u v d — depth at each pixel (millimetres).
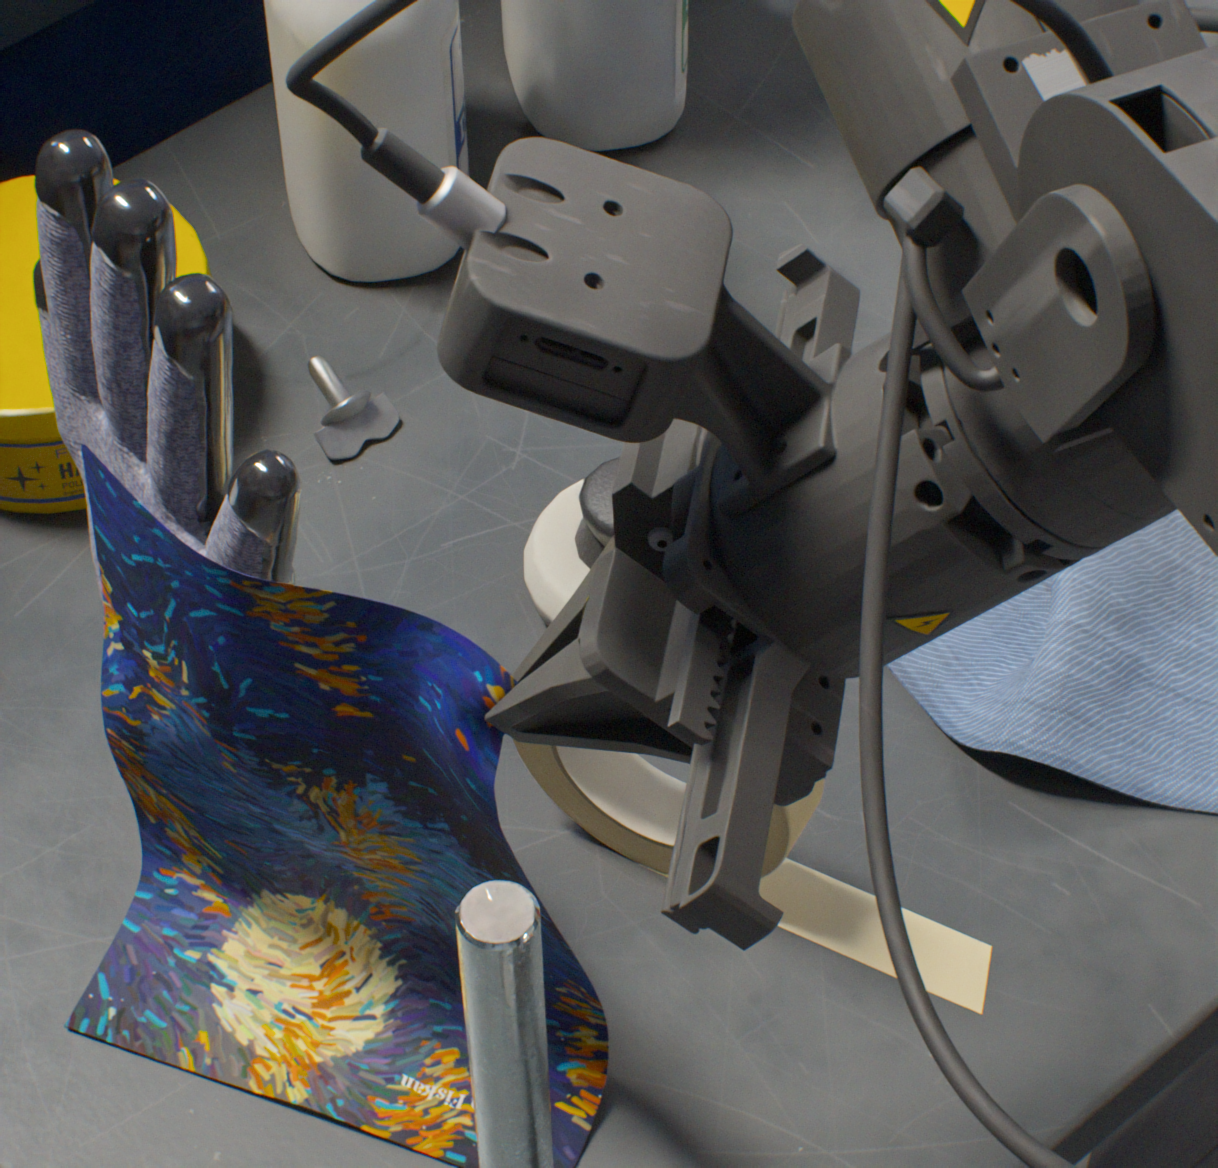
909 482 532
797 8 536
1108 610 845
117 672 752
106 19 1224
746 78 1040
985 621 873
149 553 702
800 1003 789
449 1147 761
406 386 943
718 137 1019
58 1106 771
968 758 842
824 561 549
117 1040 782
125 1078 777
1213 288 424
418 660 661
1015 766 840
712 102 1032
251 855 785
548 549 868
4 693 863
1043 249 458
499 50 1052
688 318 526
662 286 529
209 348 641
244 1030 785
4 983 797
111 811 835
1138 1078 775
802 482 549
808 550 551
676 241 537
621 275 528
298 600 669
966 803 832
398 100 911
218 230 993
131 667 744
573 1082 767
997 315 483
